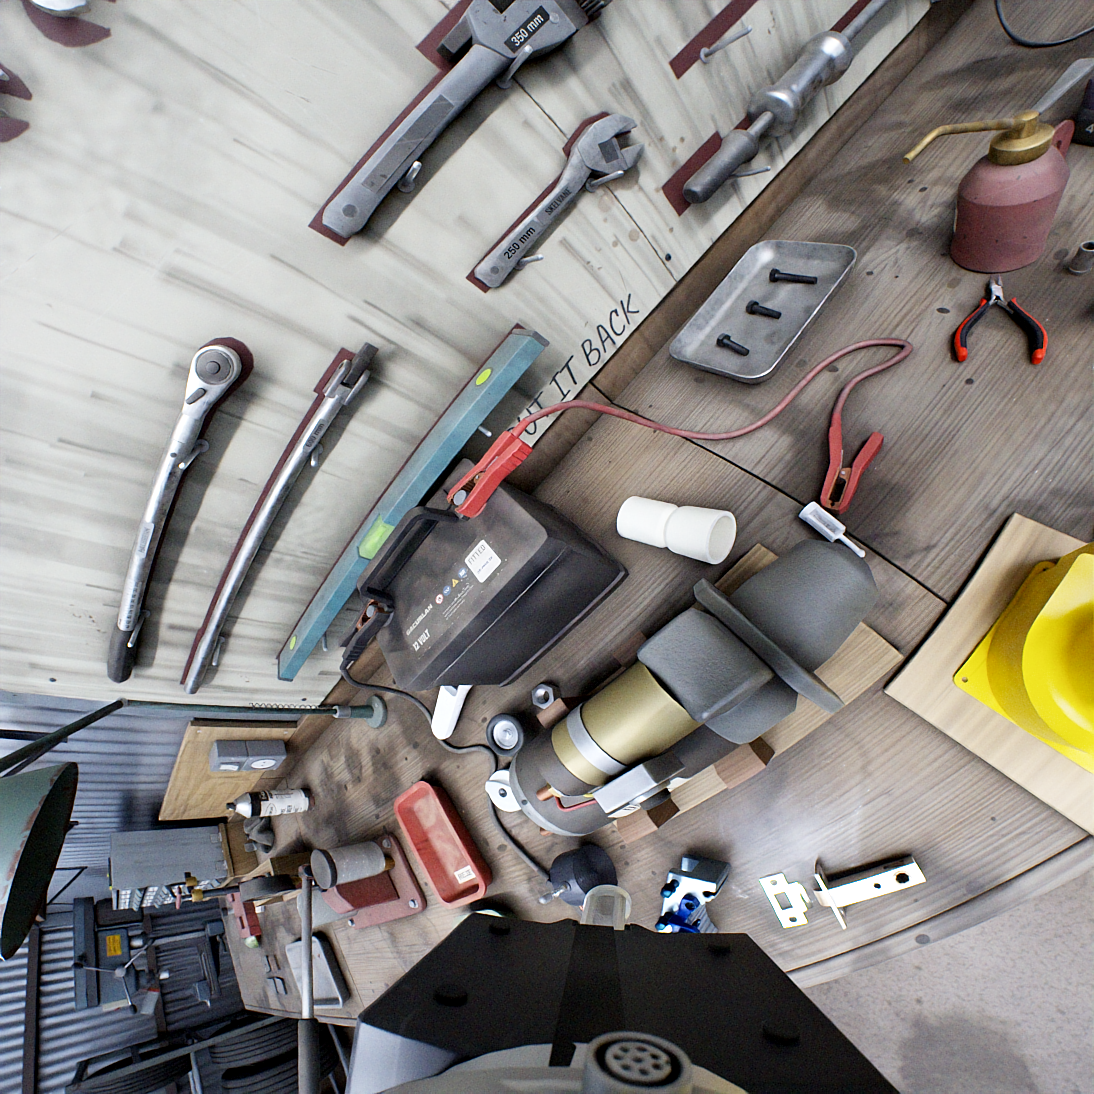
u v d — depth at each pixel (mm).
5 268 163
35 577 329
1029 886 133
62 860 1090
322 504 447
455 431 399
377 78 174
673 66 209
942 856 179
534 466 556
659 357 489
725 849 296
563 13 150
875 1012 493
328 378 350
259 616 520
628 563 460
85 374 244
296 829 850
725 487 397
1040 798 145
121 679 440
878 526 283
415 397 403
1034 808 149
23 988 1204
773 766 296
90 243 182
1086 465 165
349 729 773
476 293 344
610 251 352
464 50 172
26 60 90
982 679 193
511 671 499
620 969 61
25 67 92
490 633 409
